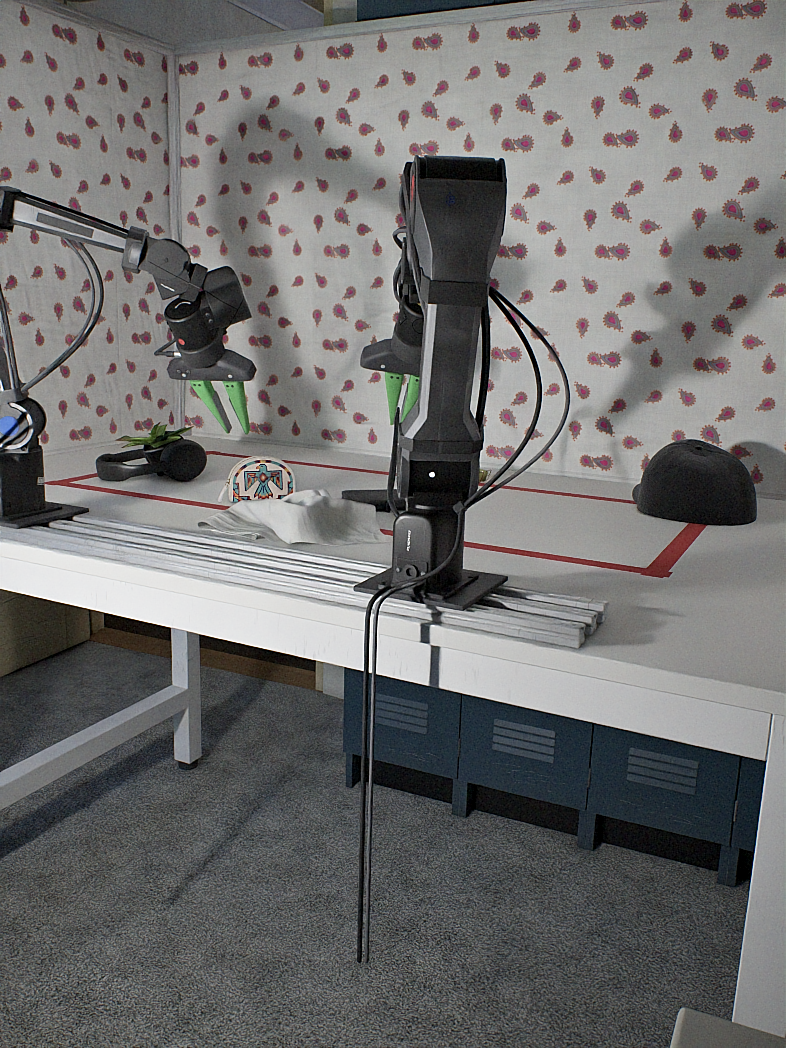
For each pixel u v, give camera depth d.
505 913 1.868
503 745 2.114
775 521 1.506
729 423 1.699
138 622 3.487
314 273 2.033
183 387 2.247
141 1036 1.526
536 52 1.734
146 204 2.086
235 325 2.152
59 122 1.844
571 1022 1.584
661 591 1.110
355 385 2.037
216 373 1.336
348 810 2.234
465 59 1.796
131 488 1.619
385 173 1.915
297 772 2.408
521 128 1.772
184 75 2.092
